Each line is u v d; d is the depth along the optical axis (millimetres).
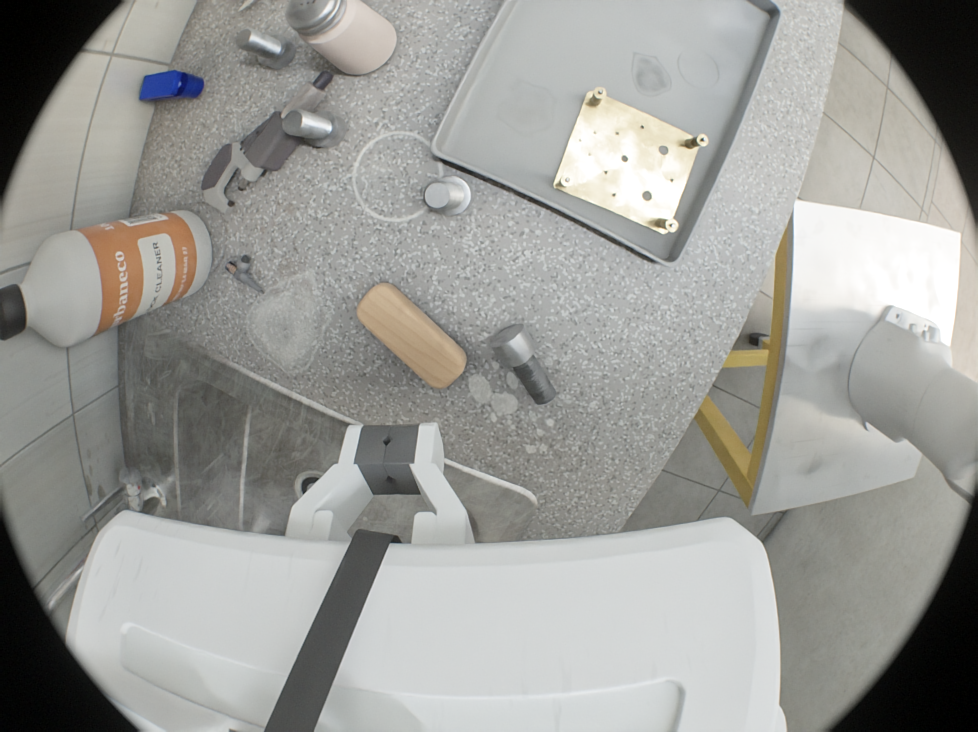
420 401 402
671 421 383
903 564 749
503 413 397
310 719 60
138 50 255
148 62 280
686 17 262
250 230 365
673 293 347
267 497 688
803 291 440
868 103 902
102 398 420
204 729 59
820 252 421
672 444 391
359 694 75
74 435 371
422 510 653
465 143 322
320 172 343
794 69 262
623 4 266
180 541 101
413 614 88
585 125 306
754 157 299
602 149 311
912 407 336
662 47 276
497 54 295
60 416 340
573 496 419
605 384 379
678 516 1476
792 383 478
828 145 995
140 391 442
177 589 90
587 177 320
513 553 98
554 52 289
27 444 283
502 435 404
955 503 638
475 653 80
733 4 248
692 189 313
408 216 349
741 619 76
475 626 85
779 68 266
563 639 81
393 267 365
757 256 327
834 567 1040
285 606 89
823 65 253
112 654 70
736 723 57
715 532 94
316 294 379
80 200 284
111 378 431
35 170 206
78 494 389
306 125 274
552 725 68
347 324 385
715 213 321
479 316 371
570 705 71
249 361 409
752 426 1334
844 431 489
